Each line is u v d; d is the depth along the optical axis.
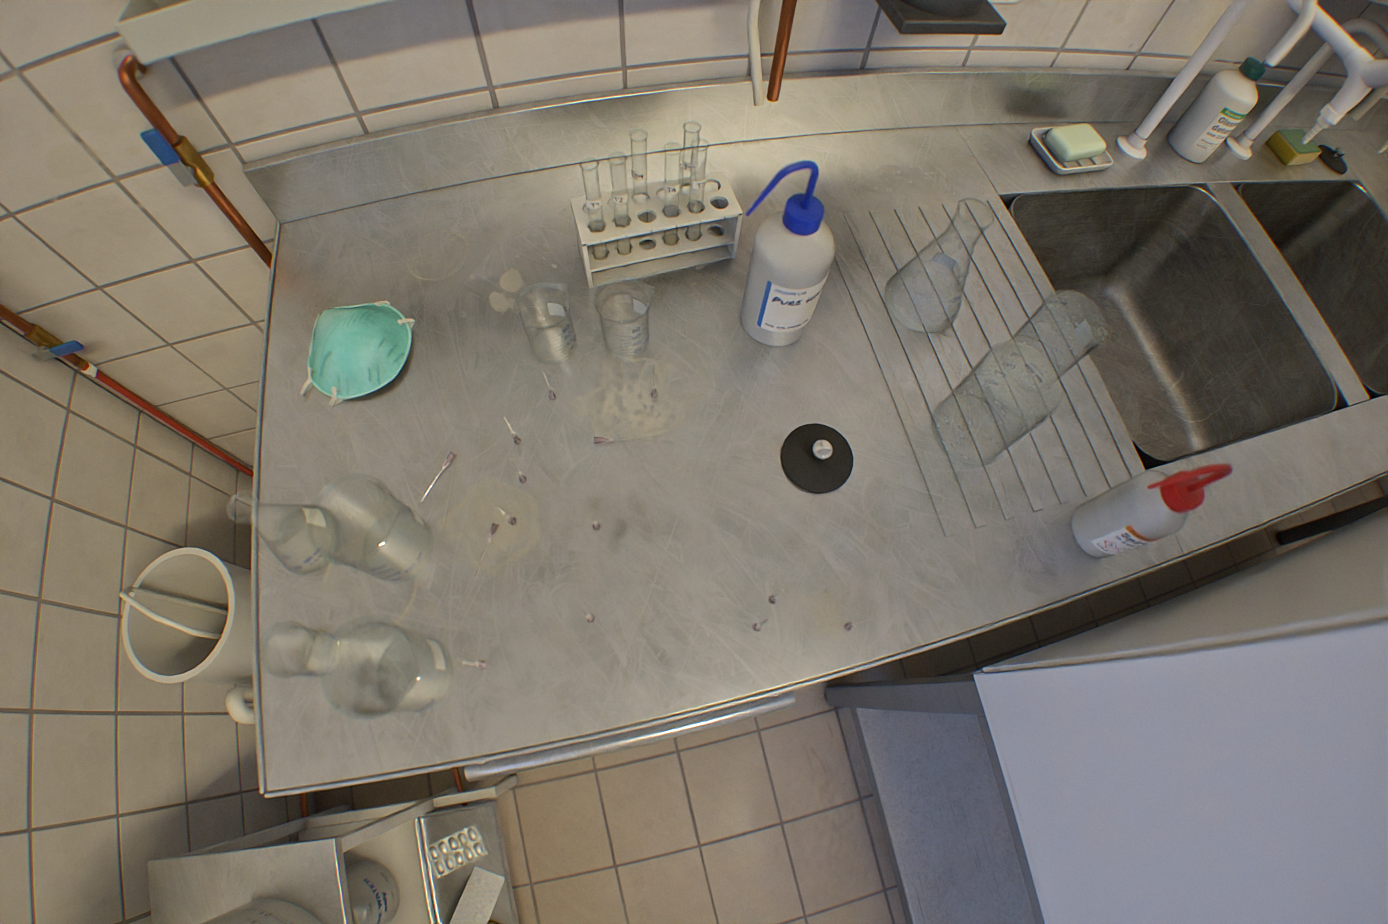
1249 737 0.299
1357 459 0.614
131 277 0.672
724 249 0.667
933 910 0.973
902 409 0.602
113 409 0.854
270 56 0.495
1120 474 0.588
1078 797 0.471
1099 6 0.635
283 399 0.579
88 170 0.523
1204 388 0.866
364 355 0.561
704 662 0.504
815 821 1.232
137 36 0.372
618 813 1.224
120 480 0.847
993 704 0.600
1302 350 0.695
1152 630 0.459
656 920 1.143
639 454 0.573
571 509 0.550
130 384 0.853
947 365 0.625
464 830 1.029
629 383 0.601
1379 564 0.327
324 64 0.522
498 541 0.535
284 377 0.588
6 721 0.558
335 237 0.660
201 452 1.081
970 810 1.043
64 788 0.612
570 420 0.583
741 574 0.534
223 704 0.984
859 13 0.611
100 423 0.821
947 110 0.753
